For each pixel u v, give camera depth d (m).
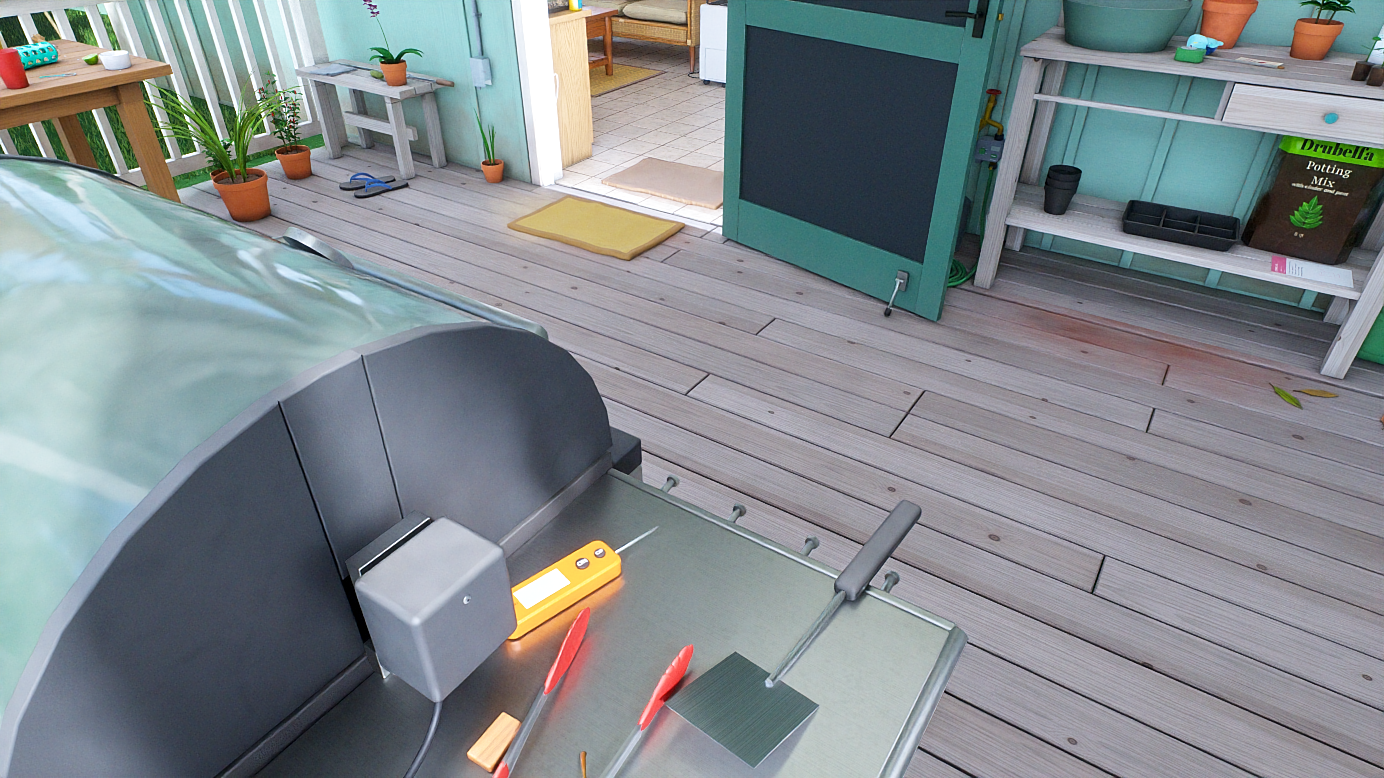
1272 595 1.845
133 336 0.546
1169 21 2.482
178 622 0.466
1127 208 2.868
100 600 0.424
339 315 0.575
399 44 4.108
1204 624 1.777
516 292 3.071
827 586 0.682
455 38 3.872
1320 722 1.580
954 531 2.016
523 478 0.699
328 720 0.579
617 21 6.066
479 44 3.780
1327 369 2.582
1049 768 1.502
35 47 2.858
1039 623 1.780
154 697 0.468
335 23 4.306
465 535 0.556
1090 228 2.851
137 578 0.437
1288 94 2.300
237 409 0.479
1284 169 2.569
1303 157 2.532
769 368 2.631
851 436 2.335
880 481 2.172
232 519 0.474
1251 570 1.907
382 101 4.393
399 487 0.579
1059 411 2.434
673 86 5.592
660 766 0.550
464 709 0.586
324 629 0.561
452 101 4.088
